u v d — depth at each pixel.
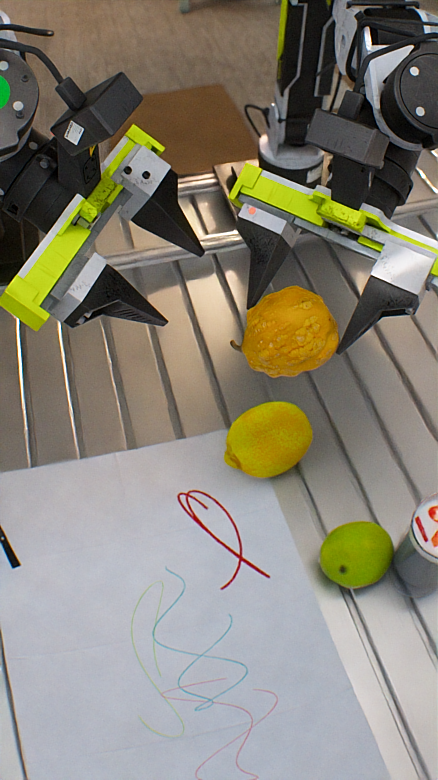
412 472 0.644
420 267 0.442
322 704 0.450
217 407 0.715
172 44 3.560
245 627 0.513
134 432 0.685
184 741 0.422
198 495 0.626
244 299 0.847
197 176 1.062
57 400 0.714
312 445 0.675
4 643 0.484
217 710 0.447
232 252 0.918
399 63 0.424
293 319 0.442
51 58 3.431
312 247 0.928
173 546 0.579
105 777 0.389
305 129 0.863
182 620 0.517
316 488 0.633
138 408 0.711
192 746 0.418
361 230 0.459
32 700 0.442
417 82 0.420
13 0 4.158
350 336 0.453
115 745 0.415
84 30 3.723
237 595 0.539
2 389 0.722
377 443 0.675
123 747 0.414
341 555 0.518
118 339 0.790
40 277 0.409
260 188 0.512
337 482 0.638
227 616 0.521
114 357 0.782
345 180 0.450
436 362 0.765
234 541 0.585
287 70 0.792
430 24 0.458
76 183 0.426
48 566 0.553
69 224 0.442
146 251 0.892
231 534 0.591
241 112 2.986
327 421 0.713
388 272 0.448
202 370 0.756
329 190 0.471
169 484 0.635
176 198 0.498
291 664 0.482
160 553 0.572
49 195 0.432
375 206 0.466
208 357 0.779
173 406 0.728
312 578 0.553
